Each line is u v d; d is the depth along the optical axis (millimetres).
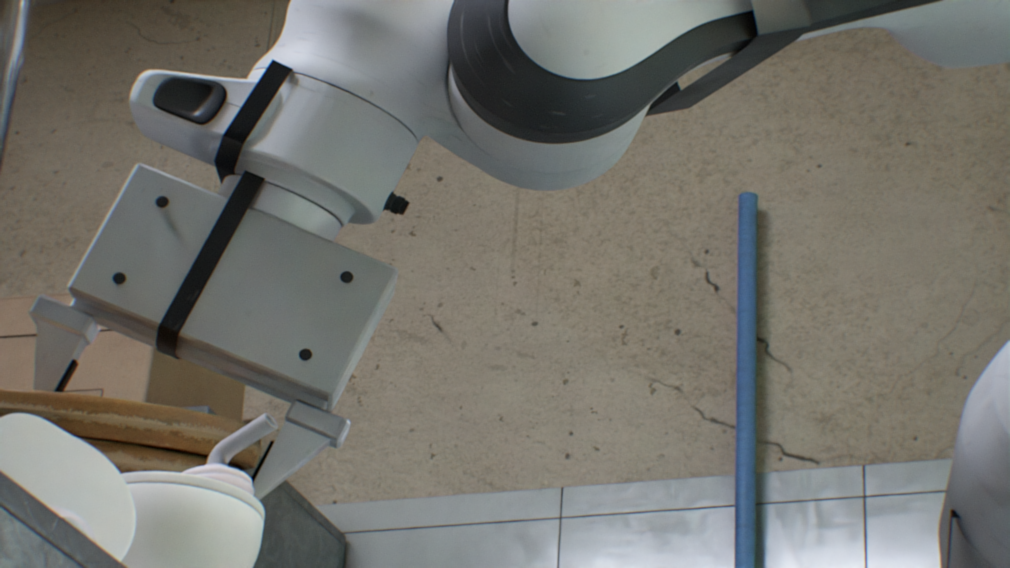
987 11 1119
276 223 1096
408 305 3410
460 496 3208
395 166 1122
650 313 3276
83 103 3822
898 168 3278
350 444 3312
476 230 3444
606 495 3140
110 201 3691
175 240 1091
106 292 1083
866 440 3070
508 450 3228
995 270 3146
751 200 3270
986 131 3267
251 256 1092
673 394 3196
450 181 3507
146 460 1007
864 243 3230
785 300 3221
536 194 3445
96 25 3908
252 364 1082
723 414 3156
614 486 3143
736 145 3383
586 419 3217
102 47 3876
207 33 3820
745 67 1098
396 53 1114
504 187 3470
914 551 2963
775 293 3231
